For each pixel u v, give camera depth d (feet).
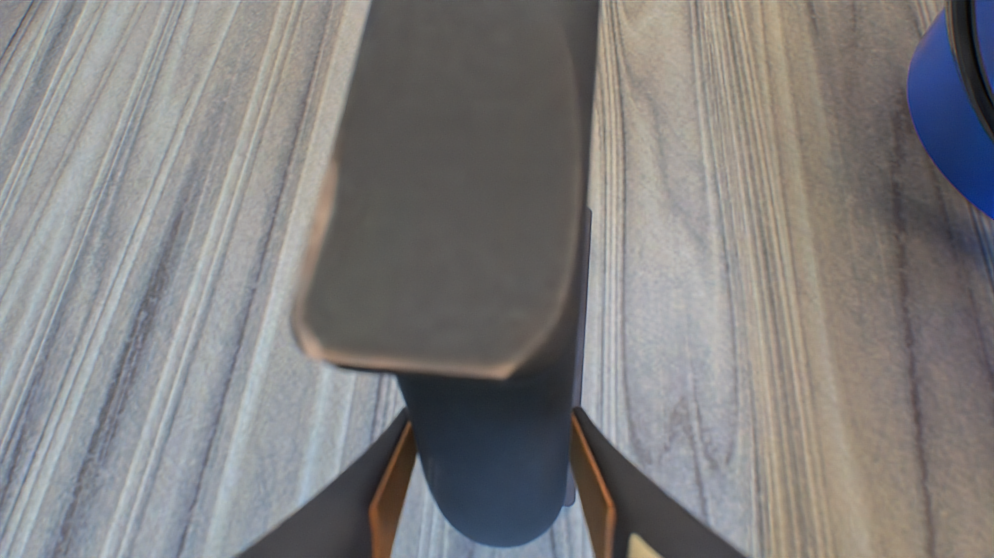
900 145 1.086
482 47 0.284
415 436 0.435
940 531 0.843
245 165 1.251
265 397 1.045
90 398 1.085
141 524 0.984
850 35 1.194
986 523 0.840
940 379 0.922
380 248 0.262
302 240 1.162
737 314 1.001
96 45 1.453
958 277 0.980
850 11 1.217
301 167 1.231
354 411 1.015
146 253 1.195
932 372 0.927
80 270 1.198
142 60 1.412
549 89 0.276
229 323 1.110
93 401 1.082
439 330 0.231
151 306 1.145
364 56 0.293
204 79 1.363
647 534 0.287
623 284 1.046
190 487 0.998
